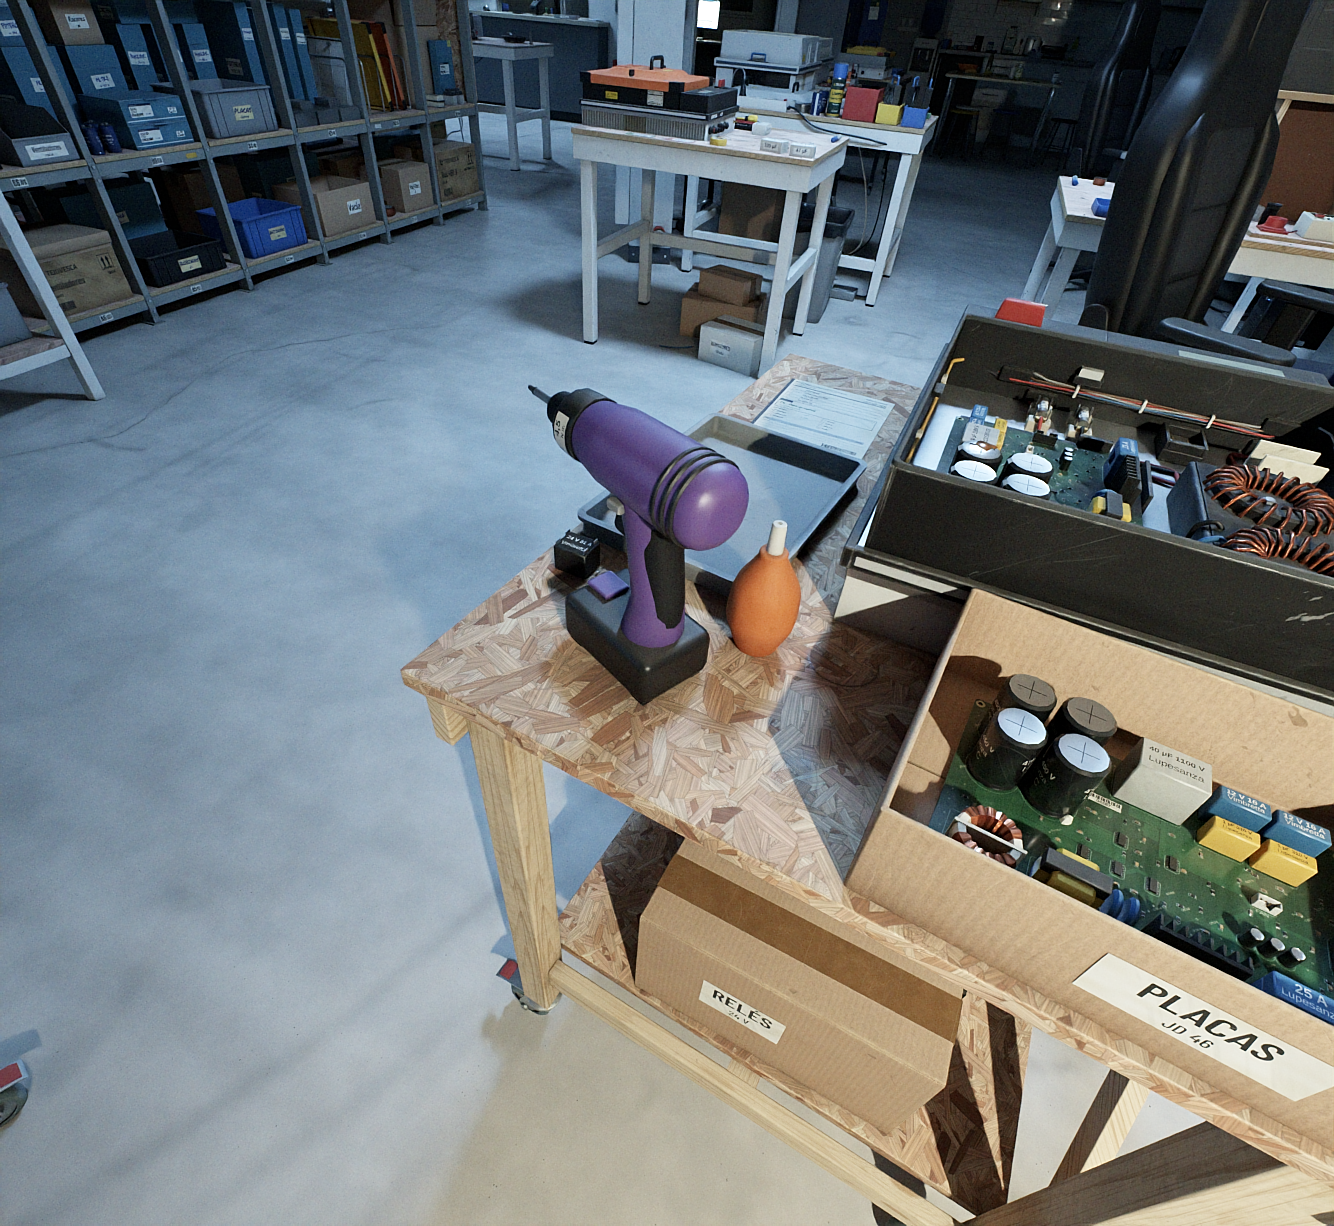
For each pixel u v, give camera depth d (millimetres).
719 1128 990
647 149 2540
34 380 2530
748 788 465
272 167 3630
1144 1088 658
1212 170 1558
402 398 2611
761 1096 832
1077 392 744
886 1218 929
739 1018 798
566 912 962
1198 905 416
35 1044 1011
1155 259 1553
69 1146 928
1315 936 407
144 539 1889
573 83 7865
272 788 1348
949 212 5744
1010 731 442
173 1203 893
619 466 411
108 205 2685
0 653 1557
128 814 1288
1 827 1253
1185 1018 333
